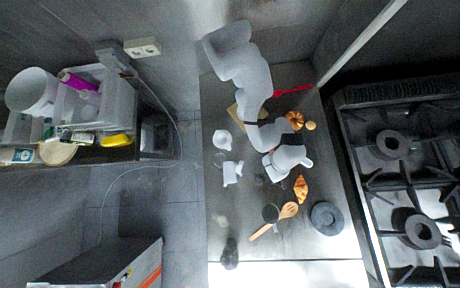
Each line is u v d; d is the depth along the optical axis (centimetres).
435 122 97.2
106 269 113.2
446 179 84.8
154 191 185.8
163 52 99.7
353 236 86.2
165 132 172.2
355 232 95.9
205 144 108.7
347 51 78.0
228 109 111.3
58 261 158.6
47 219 153.8
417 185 85.7
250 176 100.1
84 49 92.4
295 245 88.4
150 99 145.1
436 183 84.9
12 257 128.9
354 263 83.4
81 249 180.0
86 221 187.0
